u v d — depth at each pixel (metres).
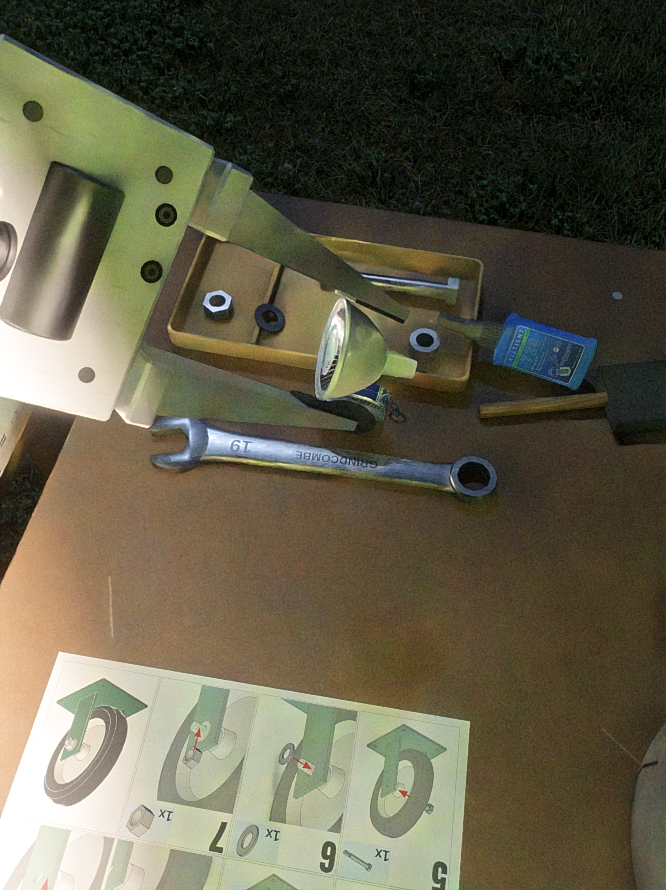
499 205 1.685
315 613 0.461
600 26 2.022
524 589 0.471
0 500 0.610
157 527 0.489
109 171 0.258
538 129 1.832
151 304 0.286
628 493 0.507
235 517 0.494
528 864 0.394
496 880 0.390
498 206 1.683
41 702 0.432
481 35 2.046
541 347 0.530
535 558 0.482
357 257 0.608
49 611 0.460
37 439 0.765
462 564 0.479
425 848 0.397
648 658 0.450
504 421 0.535
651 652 0.452
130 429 0.527
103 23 2.004
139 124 0.257
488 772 0.417
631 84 1.961
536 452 0.522
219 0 2.101
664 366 0.542
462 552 0.483
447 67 1.954
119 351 0.287
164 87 1.873
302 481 0.508
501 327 0.536
